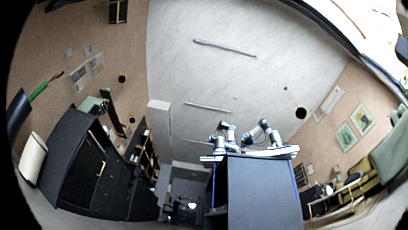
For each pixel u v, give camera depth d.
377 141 1.125
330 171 2.188
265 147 4.715
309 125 3.389
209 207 1.190
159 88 3.032
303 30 1.948
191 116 3.660
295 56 2.362
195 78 2.849
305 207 2.198
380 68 0.949
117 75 1.566
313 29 1.876
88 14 0.589
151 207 2.675
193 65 2.636
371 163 1.040
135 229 0.997
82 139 0.625
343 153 1.975
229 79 2.849
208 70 2.713
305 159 3.200
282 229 0.480
